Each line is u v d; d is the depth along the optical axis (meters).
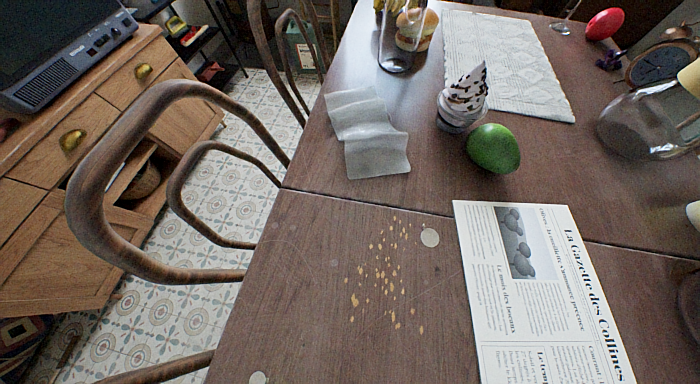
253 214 1.090
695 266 0.265
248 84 1.575
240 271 0.402
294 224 0.290
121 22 0.711
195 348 0.819
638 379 0.209
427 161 0.342
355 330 0.233
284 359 0.220
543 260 0.265
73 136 0.629
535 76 0.453
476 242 0.276
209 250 1.001
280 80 0.498
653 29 1.358
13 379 0.699
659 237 0.285
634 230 0.290
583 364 0.213
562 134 0.376
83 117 0.656
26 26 0.502
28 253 0.583
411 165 0.338
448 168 0.336
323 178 0.325
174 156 1.044
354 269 0.263
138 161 0.885
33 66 0.531
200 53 1.481
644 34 1.399
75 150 0.651
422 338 0.230
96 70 0.676
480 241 0.277
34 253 0.596
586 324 0.231
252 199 1.129
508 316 0.236
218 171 1.210
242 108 0.376
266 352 0.222
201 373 0.782
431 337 0.230
